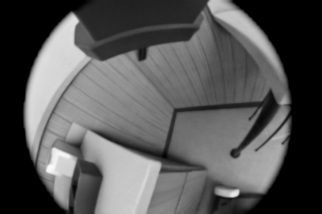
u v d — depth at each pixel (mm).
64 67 326
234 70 490
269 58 50
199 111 1080
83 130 407
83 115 426
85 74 428
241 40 112
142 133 771
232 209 309
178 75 720
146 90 834
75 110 391
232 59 429
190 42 450
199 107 1032
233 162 602
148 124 834
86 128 435
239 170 533
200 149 855
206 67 566
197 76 665
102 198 120
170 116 1142
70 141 344
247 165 507
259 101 585
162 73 750
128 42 57
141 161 119
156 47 545
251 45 81
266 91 459
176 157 962
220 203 370
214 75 597
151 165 113
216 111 942
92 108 469
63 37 269
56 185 219
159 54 591
